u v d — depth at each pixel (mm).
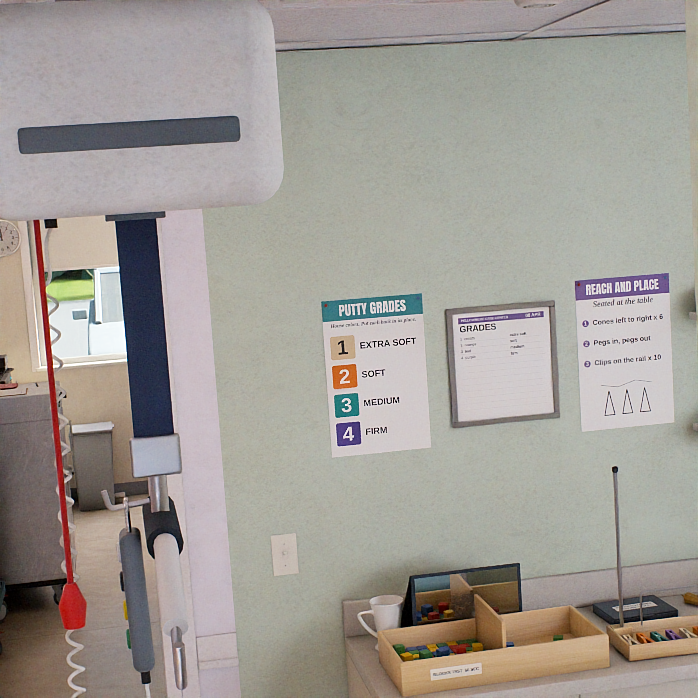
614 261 3696
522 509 3723
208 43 1432
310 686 3664
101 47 1412
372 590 3667
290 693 3655
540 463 3719
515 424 3693
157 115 1430
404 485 3653
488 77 3576
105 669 6100
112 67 1417
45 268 9463
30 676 6075
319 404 3585
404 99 3540
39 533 6998
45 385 7261
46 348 1471
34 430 6937
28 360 9476
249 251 3507
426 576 3455
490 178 3606
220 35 1434
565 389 3709
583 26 3389
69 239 9473
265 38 1453
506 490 3709
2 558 6977
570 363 3704
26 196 1417
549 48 3598
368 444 3619
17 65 1399
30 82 1403
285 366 3557
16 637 6645
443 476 3670
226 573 3586
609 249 3690
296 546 3610
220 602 3592
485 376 3656
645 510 3792
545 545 3747
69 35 1405
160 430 1576
